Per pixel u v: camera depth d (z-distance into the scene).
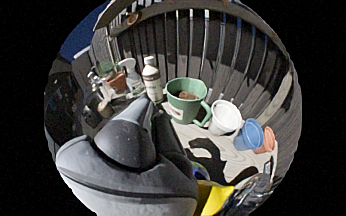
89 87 0.820
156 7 0.082
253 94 0.209
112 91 0.460
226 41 0.148
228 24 0.085
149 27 0.216
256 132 0.160
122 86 0.402
